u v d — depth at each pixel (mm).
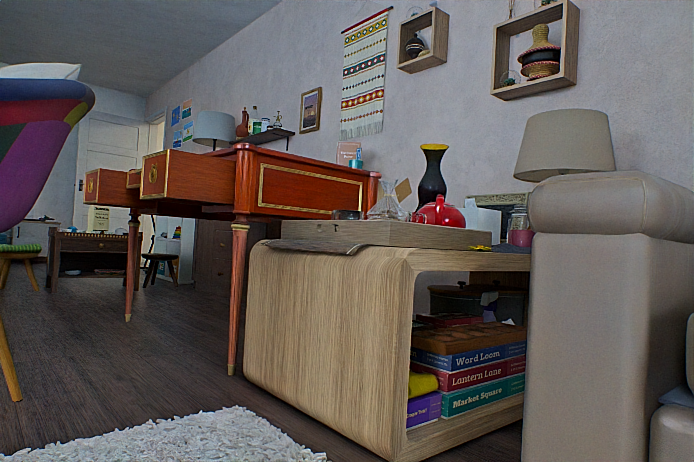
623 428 640
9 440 932
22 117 844
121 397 1207
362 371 931
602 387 662
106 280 3934
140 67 5308
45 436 959
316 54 3227
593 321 676
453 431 991
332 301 1021
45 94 854
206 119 3826
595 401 668
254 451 889
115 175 1918
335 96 3026
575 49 1791
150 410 1131
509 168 2011
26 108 842
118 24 4228
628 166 1645
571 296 703
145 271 4771
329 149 3043
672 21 1566
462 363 1069
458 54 2263
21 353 1565
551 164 1494
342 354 983
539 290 743
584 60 1787
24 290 3059
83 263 3407
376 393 896
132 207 2167
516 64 2014
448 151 2276
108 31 4390
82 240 3114
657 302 669
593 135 1481
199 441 924
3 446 906
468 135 2189
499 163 2050
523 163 1589
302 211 1646
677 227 693
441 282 2262
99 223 3282
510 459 976
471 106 2185
